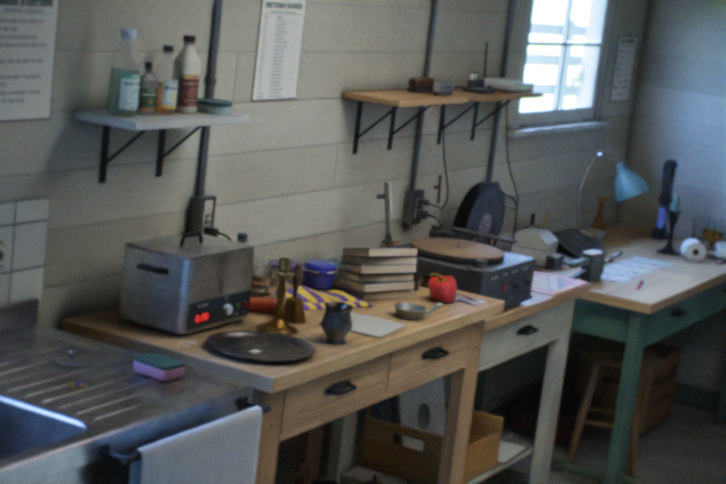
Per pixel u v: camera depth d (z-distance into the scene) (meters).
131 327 3.588
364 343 3.689
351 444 4.840
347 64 4.539
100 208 3.664
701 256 6.088
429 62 4.955
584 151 6.368
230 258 3.644
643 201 6.795
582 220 6.504
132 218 3.784
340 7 4.440
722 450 6.183
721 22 6.533
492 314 4.283
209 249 3.632
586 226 6.560
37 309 3.514
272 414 3.415
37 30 3.347
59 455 2.710
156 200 3.852
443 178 5.255
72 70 3.477
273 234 4.368
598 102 6.398
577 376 6.322
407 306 4.044
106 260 3.724
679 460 5.987
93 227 3.655
